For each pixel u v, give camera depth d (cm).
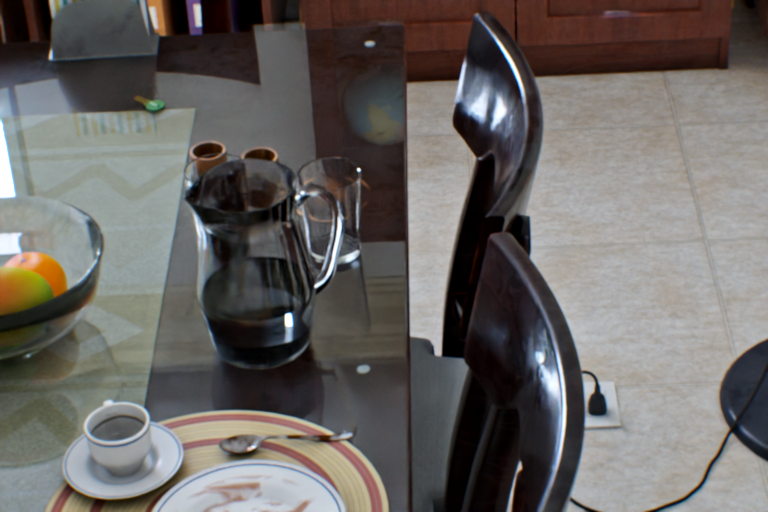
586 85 401.0
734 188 364.7
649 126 385.7
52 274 206.5
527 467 181.2
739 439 302.6
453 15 395.1
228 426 193.3
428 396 239.2
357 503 182.5
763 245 348.2
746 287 337.6
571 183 369.3
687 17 394.3
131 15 258.4
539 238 354.0
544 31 396.3
